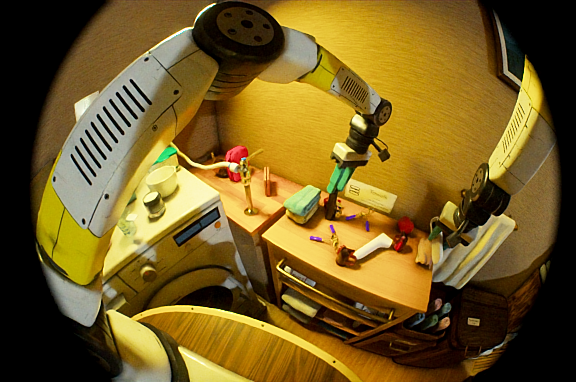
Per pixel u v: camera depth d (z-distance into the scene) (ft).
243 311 2.618
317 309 2.252
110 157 0.205
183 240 1.231
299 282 1.481
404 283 1.200
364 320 1.651
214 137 3.282
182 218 1.191
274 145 2.576
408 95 1.266
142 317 0.583
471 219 0.628
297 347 0.669
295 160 2.481
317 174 2.375
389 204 1.929
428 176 1.494
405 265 1.363
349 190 2.189
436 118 1.190
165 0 0.838
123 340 0.200
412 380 1.153
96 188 0.181
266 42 0.404
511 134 0.232
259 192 2.435
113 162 0.212
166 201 1.313
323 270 1.399
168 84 0.277
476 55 0.526
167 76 0.270
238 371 0.495
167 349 0.375
